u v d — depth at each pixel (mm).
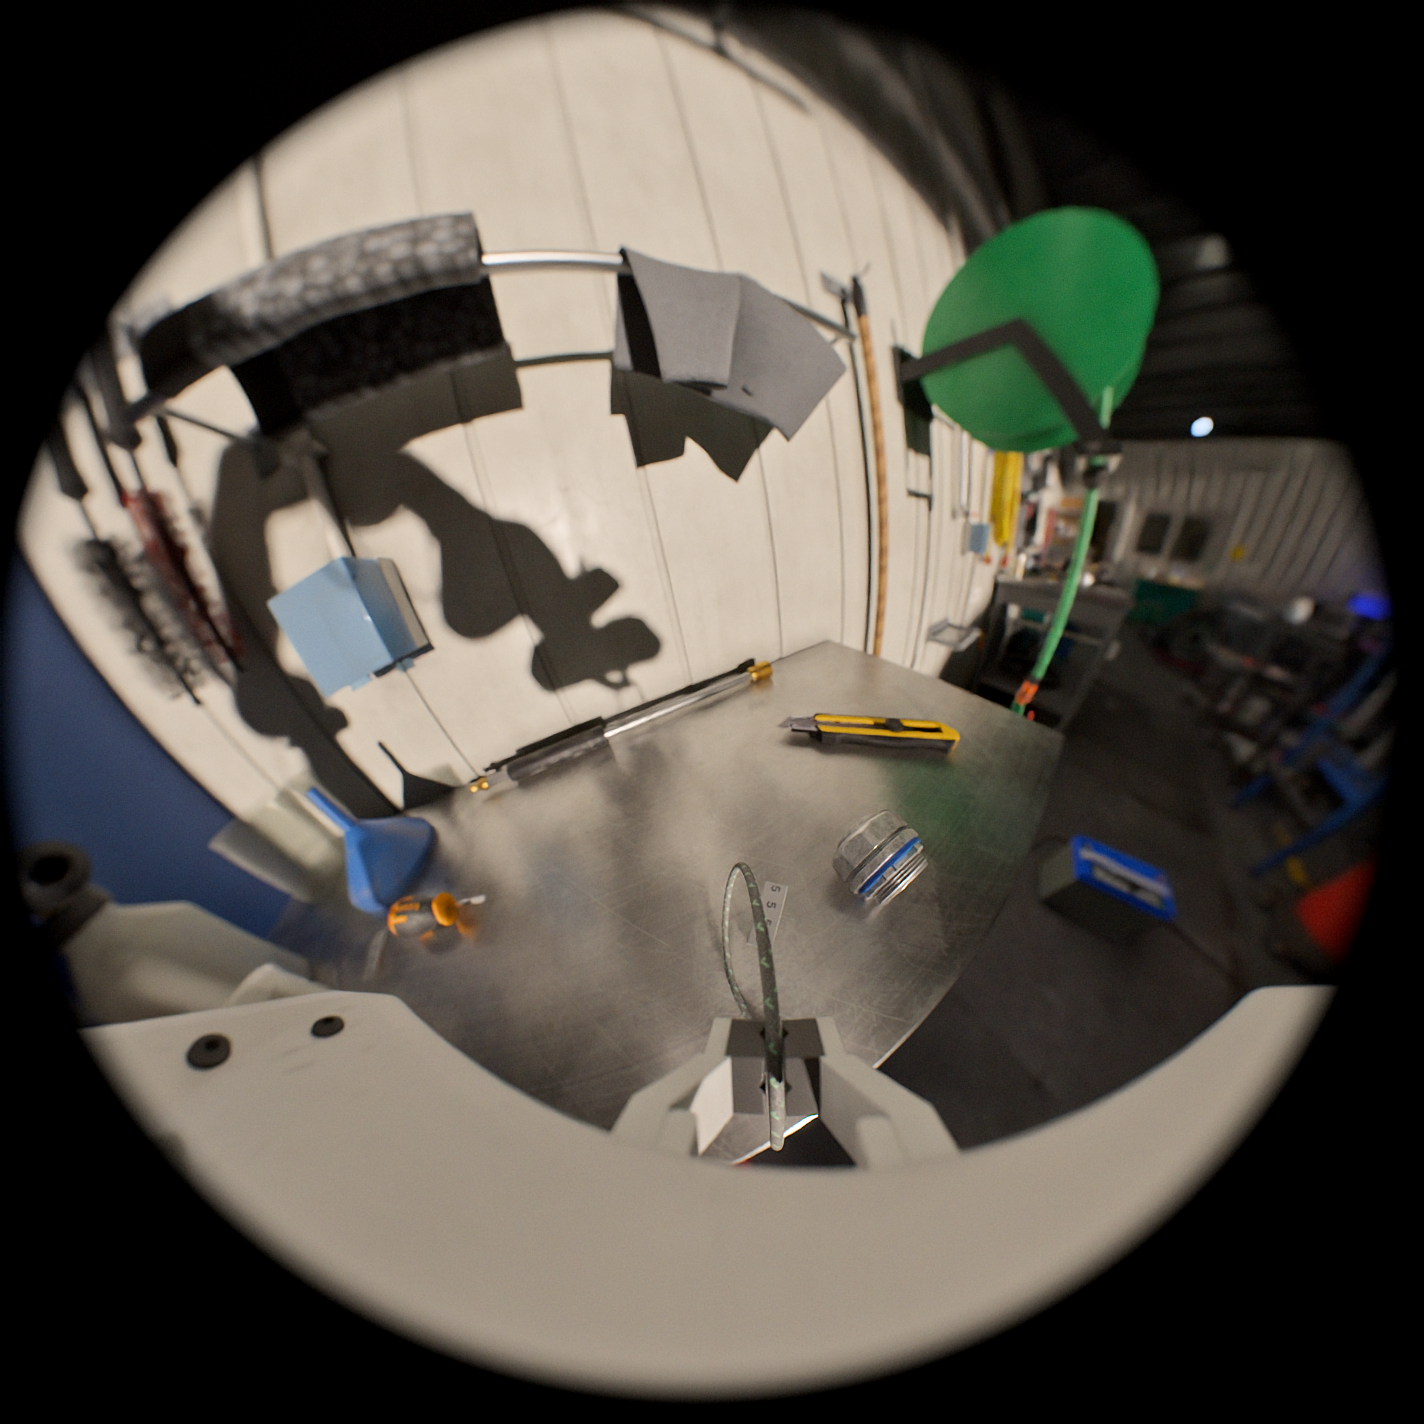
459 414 150
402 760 266
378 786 256
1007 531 679
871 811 194
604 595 319
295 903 124
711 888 173
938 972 84
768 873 174
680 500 302
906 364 269
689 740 333
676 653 398
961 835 147
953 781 188
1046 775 148
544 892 180
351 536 147
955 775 192
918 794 192
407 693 244
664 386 219
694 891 173
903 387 315
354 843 154
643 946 140
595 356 173
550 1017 97
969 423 257
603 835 229
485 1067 65
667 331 106
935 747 221
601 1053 82
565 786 296
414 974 104
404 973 102
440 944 130
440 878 187
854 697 338
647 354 151
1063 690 932
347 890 158
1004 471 516
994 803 154
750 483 325
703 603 381
